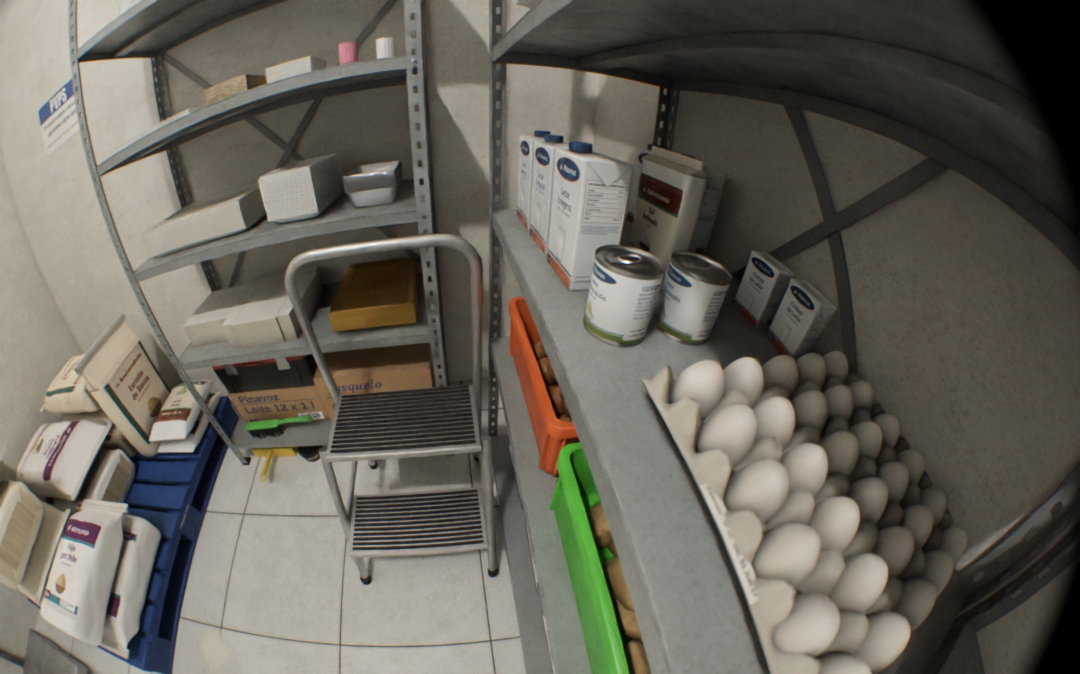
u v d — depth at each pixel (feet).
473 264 2.220
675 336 1.143
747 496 0.558
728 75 1.045
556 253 1.469
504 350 2.908
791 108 0.889
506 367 2.752
